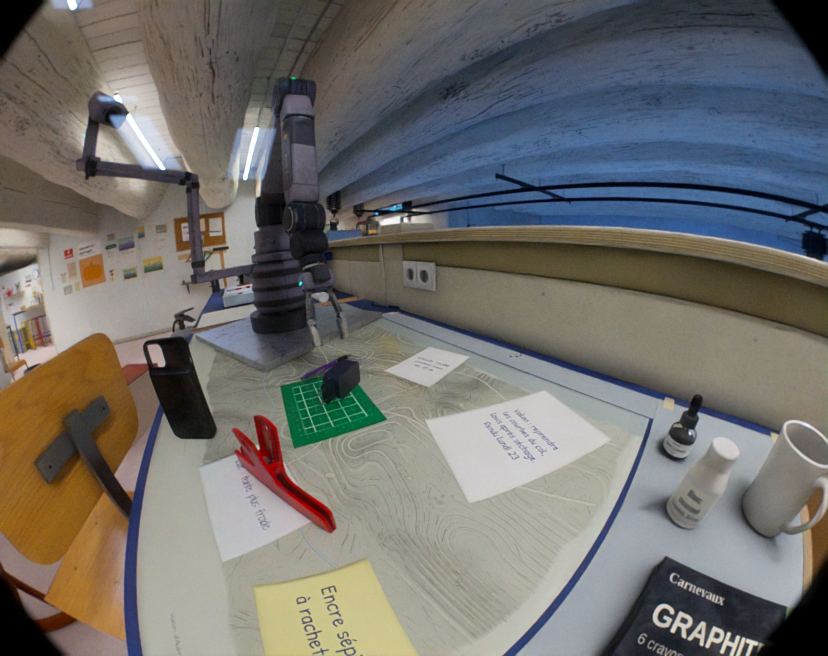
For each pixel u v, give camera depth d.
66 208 1.408
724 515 0.101
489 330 0.657
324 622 0.108
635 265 0.357
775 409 0.148
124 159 1.376
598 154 2.384
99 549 0.174
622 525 0.154
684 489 0.132
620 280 0.385
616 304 0.395
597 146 2.354
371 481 0.254
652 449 0.229
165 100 0.735
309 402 0.400
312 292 0.409
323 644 0.091
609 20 0.573
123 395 0.293
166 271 3.202
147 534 0.133
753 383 0.190
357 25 0.704
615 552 0.131
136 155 1.563
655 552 0.113
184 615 0.077
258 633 0.087
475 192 5.303
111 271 2.586
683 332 0.298
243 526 0.181
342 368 0.423
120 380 0.294
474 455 0.284
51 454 0.102
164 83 0.606
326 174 3.671
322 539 0.182
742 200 1.879
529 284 0.540
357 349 0.616
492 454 0.282
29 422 0.085
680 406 0.285
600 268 0.413
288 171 0.384
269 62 1.224
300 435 0.321
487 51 0.693
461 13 0.496
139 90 0.885
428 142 2.209
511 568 0.148
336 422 0.352
